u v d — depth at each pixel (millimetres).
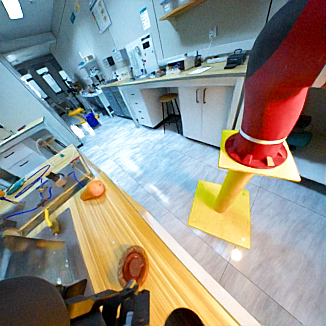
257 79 202
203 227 885
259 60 175
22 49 3237
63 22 2633
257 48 169
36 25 2840
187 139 1729
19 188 602
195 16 1054
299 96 203
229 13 886
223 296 501
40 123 1501
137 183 1395
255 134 301
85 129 3385
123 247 288
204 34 1116
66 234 348
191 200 1074
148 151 1779
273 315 504
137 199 1239
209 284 545
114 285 237
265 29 148
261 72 185
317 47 108
